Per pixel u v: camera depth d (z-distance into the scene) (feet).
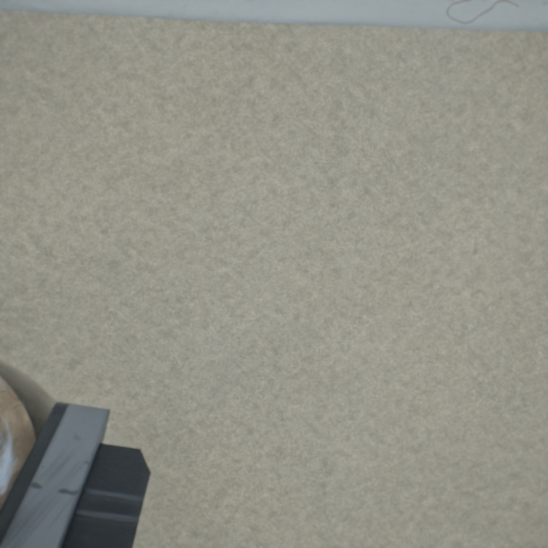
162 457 1.343
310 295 1.333
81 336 1.307
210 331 1.326
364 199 1.320
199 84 1.277
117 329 1.308
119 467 0.338
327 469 1.370
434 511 1.399
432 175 1.328
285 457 1.364
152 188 1.287
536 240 1.351
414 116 1.314
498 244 1.349
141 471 0.338
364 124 1.306
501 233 1.347
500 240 1.348
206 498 1.360
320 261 1.326
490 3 1.317
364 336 1.350
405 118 1.313
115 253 1.294
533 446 1.396
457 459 1.392
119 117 1.270
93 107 1.266
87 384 1.315
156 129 1.278
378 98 1.304
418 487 1.392
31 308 1.292
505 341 1.366
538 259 1.356
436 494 1.396
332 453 1.368
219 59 1.275
